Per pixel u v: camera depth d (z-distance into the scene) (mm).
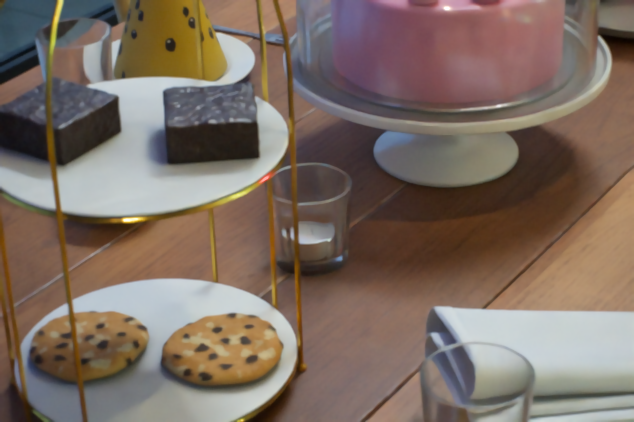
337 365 1124
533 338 1042
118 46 1589
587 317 1077
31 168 995
